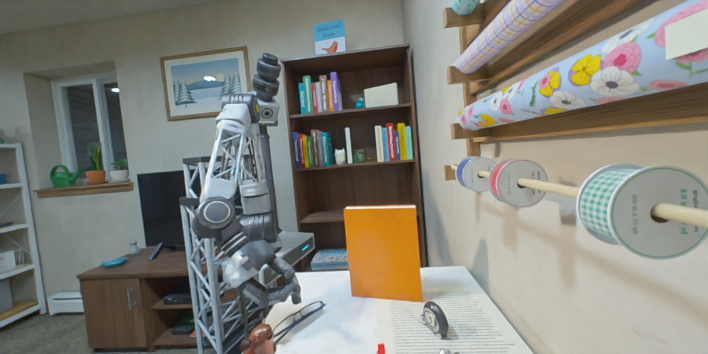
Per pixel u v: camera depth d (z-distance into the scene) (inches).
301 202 57.94
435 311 18.58
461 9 18.44
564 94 8.96
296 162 55.44
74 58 70.34
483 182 17.55
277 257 21.95
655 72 6.15
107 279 54.50
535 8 10.64
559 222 13.89
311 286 27.53
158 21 67.56
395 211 23.03
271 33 65.03
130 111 69.72
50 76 76.37
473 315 20.64
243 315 37.08
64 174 73.81
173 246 66.09
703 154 7.60
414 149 52.51
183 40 67.23
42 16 65.74
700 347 8.07
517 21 11.81
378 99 56.73
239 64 65.83
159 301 57.22
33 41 71.17
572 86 8.50
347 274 29.55
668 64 5.82
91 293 54.90
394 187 63.59
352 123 63.64
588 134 11.57
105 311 54.84
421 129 49.61
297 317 22.39
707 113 6.94
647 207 6.64
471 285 25.05
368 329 20.10
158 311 57.18
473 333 18.69
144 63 68.57
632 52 6.46
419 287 22.90
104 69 74.67
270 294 20.03
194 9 66.49
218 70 66.41
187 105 67.71
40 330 66.81
